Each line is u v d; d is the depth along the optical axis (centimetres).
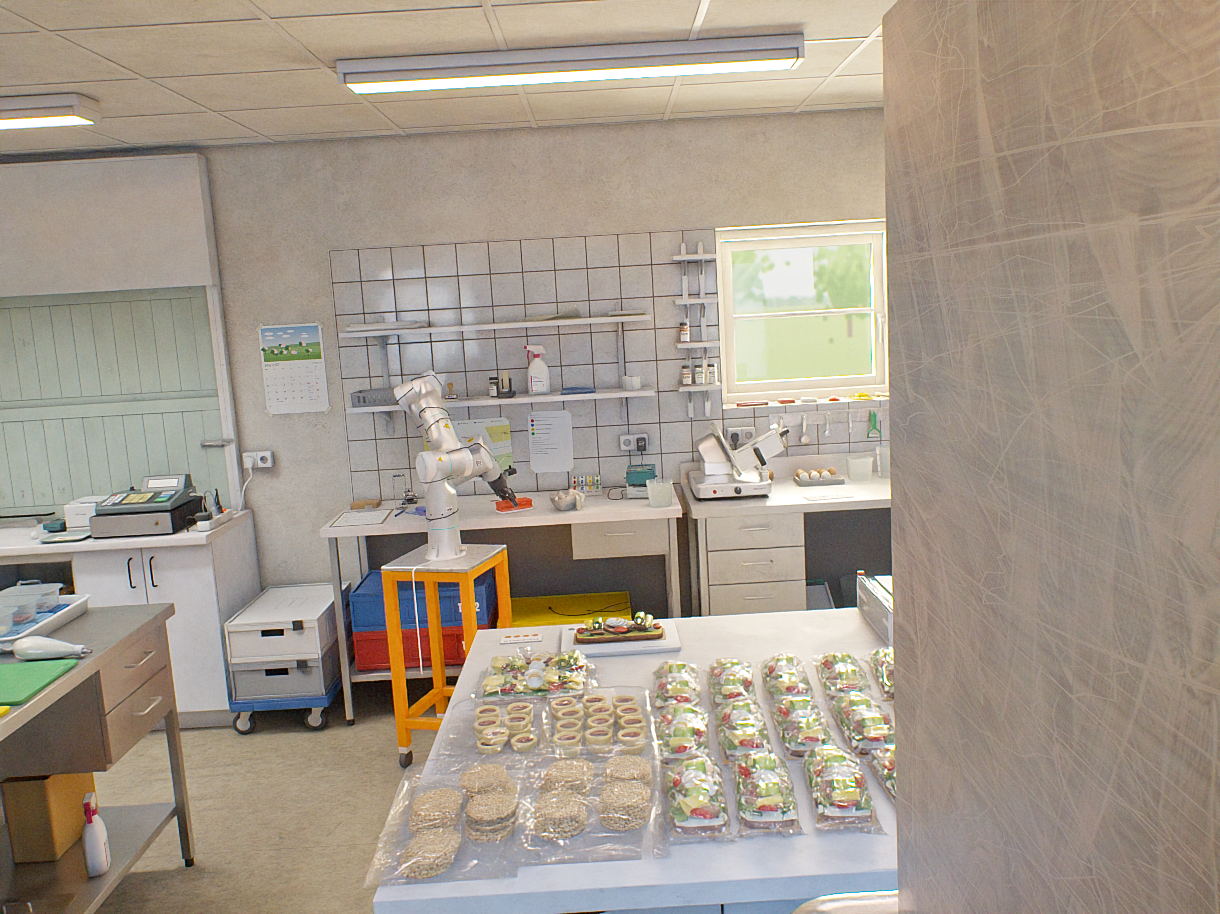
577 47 330.2
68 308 483.8
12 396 489.5
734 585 444.9
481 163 478.7
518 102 416.3
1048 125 27.7
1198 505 21.6
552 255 485.1
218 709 458.1
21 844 310.5
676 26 313.8
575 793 178.1
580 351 492.0
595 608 476.9
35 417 488.6
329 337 489.7
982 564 34.7
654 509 442.9
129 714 307.7
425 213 481.8
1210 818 21.9
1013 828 33.3
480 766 190.8
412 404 426.5
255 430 495.9
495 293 487.4
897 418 44.0
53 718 293.7
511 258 485.1
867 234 509.6
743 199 482.6
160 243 471.1
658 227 484.1
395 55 329.3
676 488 502.4
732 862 160.2
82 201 467.9
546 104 423.8
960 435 36.2
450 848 163.9
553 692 228.1
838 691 219.6
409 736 411.4
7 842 324.8
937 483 39.0
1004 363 31.8
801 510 438.2
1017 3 29.3
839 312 515.9
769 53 331.6
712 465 472.3
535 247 484.5
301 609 462.6
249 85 359.2
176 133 440.4
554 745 206.5
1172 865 23.5
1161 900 24.1
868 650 250.2
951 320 36.4
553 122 466.4
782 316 515.8
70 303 483.1
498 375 493.2
